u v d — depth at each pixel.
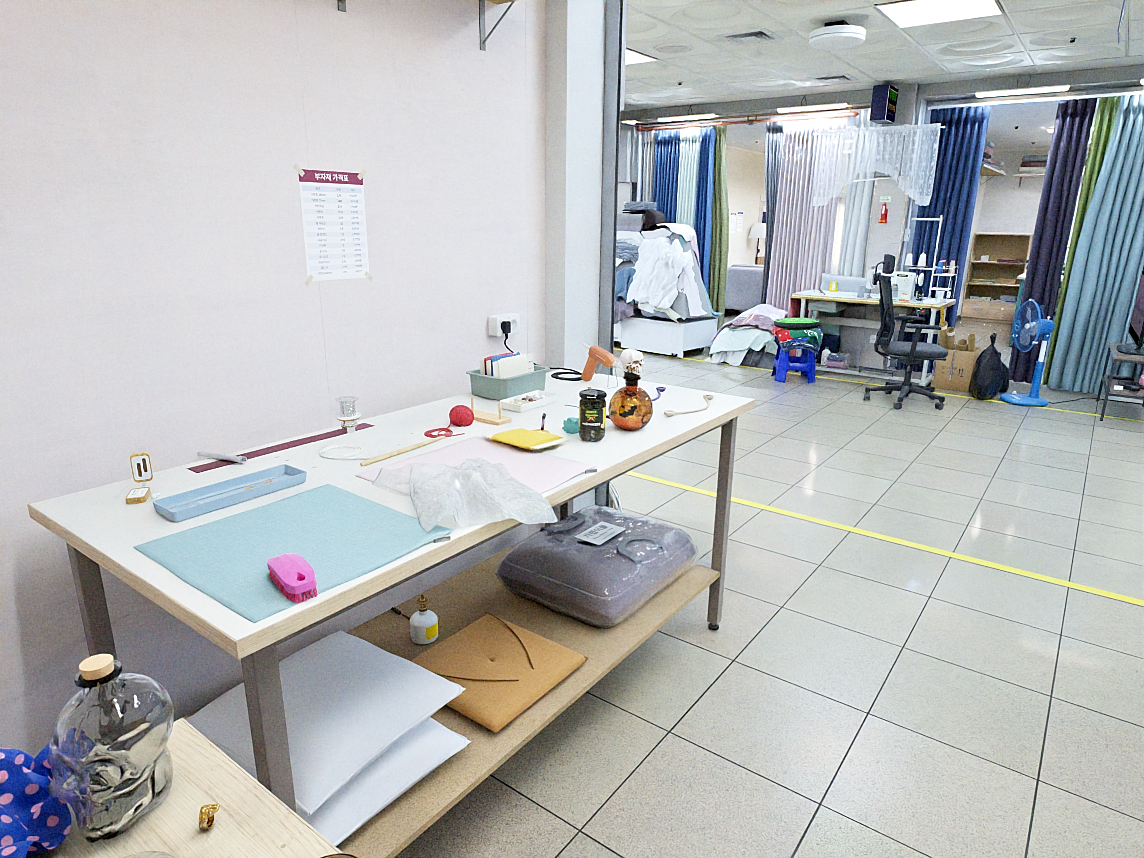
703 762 1.957
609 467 1.704
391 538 1.301
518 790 1.852
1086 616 2.714
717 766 1.943
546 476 1.629
